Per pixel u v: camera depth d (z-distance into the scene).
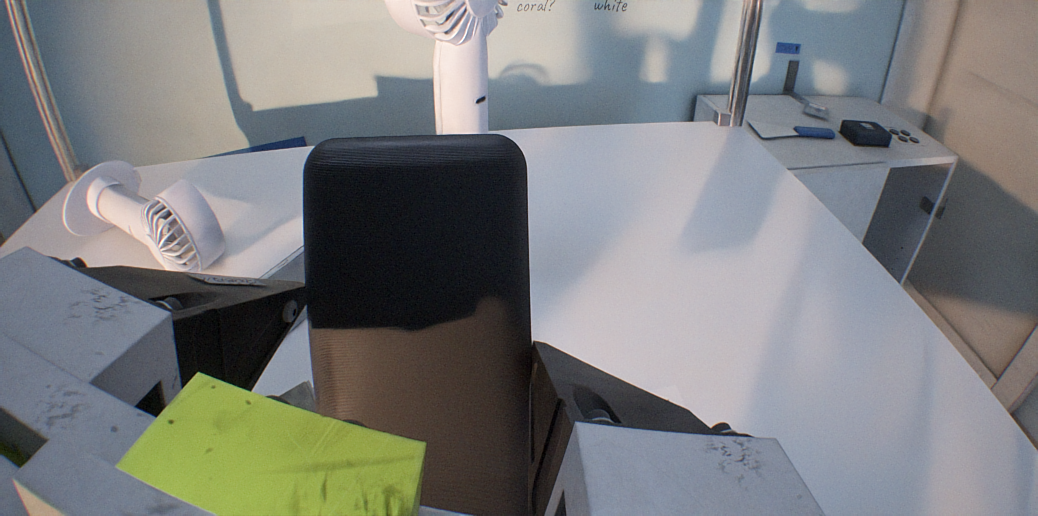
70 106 0.658
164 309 0.060
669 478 0.061
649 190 0.439
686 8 0.873
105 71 0.656
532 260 0.348
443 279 0.117
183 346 0.061
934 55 1.145
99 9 0.596
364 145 0.116
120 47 0.646
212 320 0.071
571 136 0.535
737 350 0.277
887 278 0.332
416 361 0.115
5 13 0.509
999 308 1.003
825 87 1.033
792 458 0.212
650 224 0.392
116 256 0.314
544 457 0.088
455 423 0.116
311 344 0.113
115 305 0.052
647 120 0.986
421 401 0.115
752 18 0.508
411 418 0.114
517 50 0.854
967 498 0.173
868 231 1.064
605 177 0.457
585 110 0.946
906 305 0.304
